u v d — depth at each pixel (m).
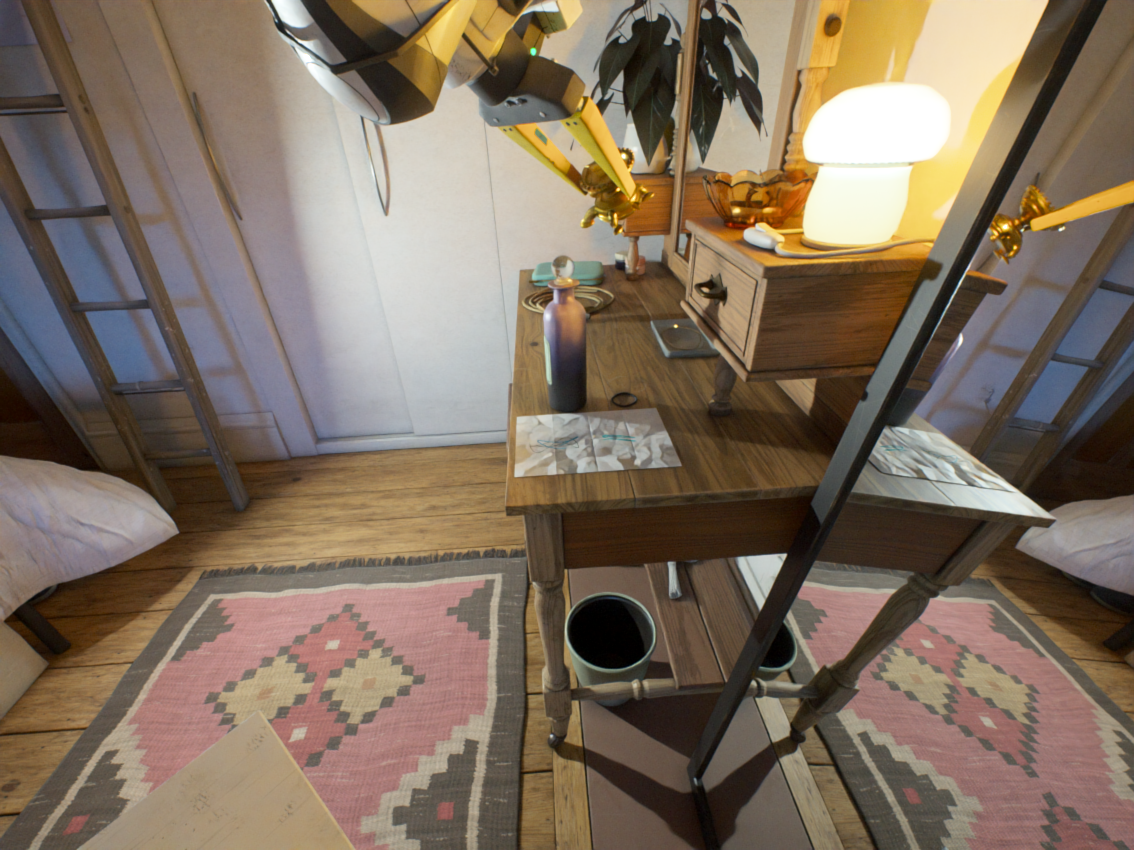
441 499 1.793
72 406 1.883
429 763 1.043
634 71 1.158
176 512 1.793
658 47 1.138
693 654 0.998
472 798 0.985
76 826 0.972
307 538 1.649
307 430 2.002
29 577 1.196
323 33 0.274
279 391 1.899
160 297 1.460
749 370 0.574
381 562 1.543
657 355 1.010
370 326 1.827
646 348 1.043
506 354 1.887
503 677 1.197
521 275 1.587
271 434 1.983
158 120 1.408
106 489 1.331
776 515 0.703
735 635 1.030
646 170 1.322
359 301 1.773
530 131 0.538
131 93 1.377
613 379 0.925
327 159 1.526
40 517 1.188
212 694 1.192
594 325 1.173
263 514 1.763
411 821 0.956
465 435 2.067
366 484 1.887
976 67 0.507
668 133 1.228
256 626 1.352
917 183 0.595
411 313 1.778
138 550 1.379
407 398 1.968
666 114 1.204
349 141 1.478
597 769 1.026
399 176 1.536
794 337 0.552
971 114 0.517
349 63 0.280
